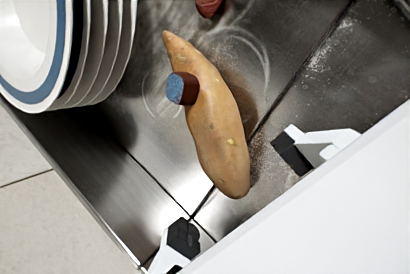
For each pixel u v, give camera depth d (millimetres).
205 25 233
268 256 59
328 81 189
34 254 231
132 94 320
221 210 291
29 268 221
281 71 206
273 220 66
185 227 129
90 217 285
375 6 161
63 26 187
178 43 220
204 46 240
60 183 300
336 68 183
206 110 202
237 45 221
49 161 294
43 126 324
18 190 270
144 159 346
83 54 208
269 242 62
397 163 51
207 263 73
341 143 77
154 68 285
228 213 286
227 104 207
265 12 200
